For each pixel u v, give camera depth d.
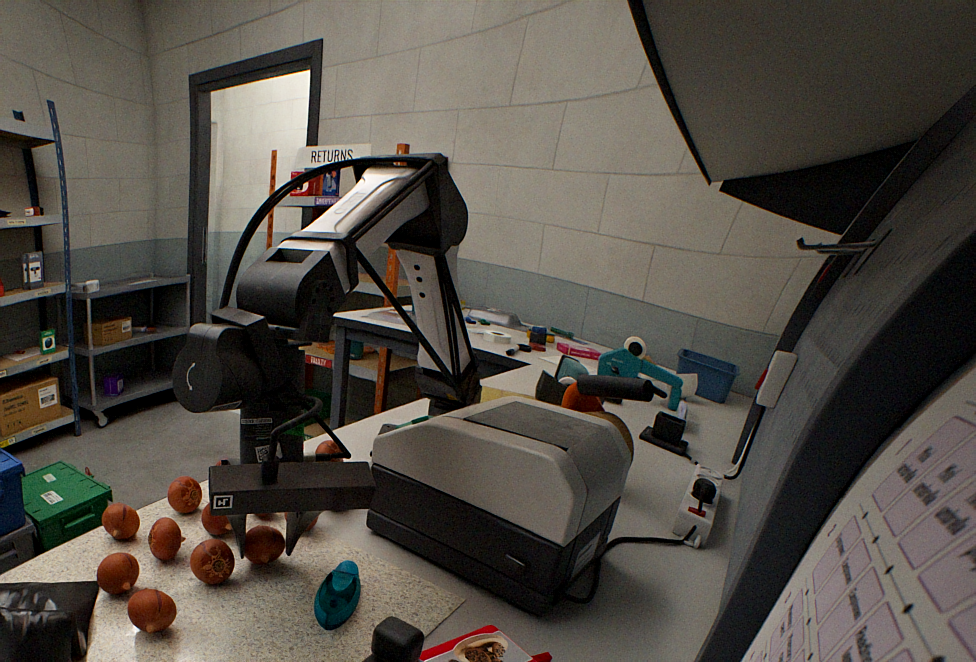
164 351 3.794
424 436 0.567
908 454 0.155
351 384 2.932
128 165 2.926
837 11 0.416
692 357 1.699
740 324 1.631
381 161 0.463
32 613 0.427
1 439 2.845
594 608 0.583
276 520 0.688
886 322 0.221
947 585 0.105
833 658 0.131
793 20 0.413
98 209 2.941
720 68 0.461
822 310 0.753
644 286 1.791
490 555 0.568
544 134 1.746
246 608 0.551
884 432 0.233
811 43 0.448
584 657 0.519
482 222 2.081
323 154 2.001
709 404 1.483
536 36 1.647
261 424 0.490
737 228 1.528
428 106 1.949
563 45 1.614
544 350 1.688
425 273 0.623
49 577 0.573
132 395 3.378
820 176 0.796
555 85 1.663
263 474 0.427
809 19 0.416
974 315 0.210
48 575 0.576
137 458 2.980
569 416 0.595
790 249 1.477
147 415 3.531
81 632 0.494
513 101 1.757
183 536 0.649
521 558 0.543
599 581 0.626
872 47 0.477
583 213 1.802
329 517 0.703
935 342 0.216
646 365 1.297
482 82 1.791
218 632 0.521
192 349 0.424
